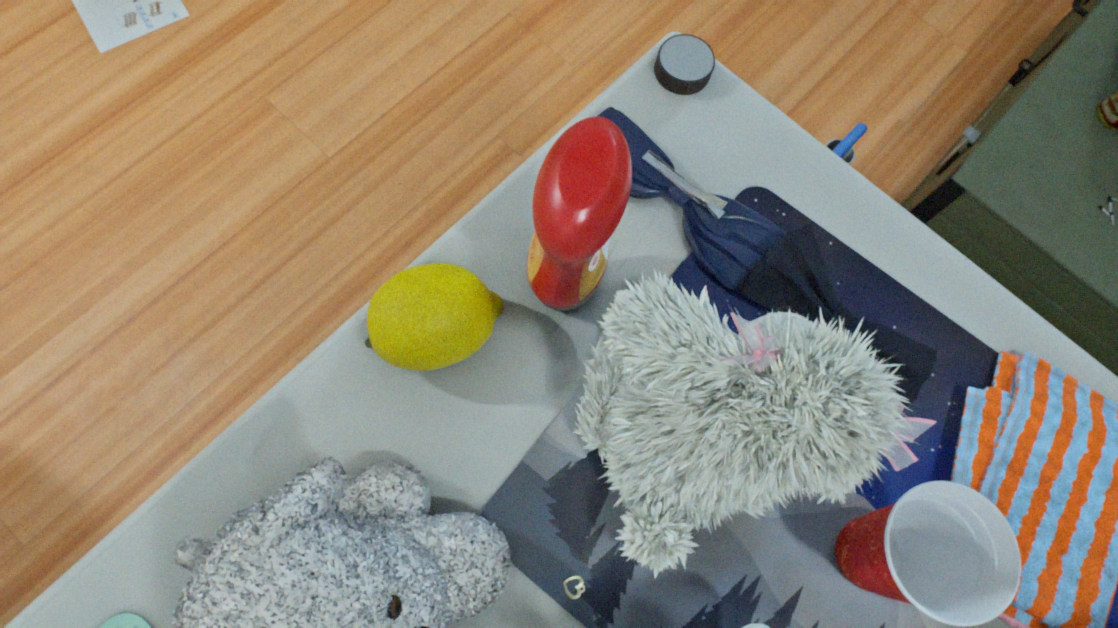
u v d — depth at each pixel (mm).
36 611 491
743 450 349
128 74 1462
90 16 1499
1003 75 1601
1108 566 510
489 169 1447
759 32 1596
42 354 1276
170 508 516
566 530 526
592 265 502
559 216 412
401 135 1458
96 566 501
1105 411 567
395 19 1545
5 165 1383
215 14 1520
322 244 1374
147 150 1412
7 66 1450
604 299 587
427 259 590
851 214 626
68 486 1210
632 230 607
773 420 338
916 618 522
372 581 352
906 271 612
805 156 641
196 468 527
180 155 1413
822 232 615
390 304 504
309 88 1479
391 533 398
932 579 492
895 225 625
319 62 1500
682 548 470
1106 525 522
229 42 1501
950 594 463
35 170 1384
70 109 1429
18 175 1379
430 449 540
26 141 1402
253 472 527
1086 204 1105
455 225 605
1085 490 533
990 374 585
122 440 1238
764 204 620
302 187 1408
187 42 1495
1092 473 538
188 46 1492
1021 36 1639
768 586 522
